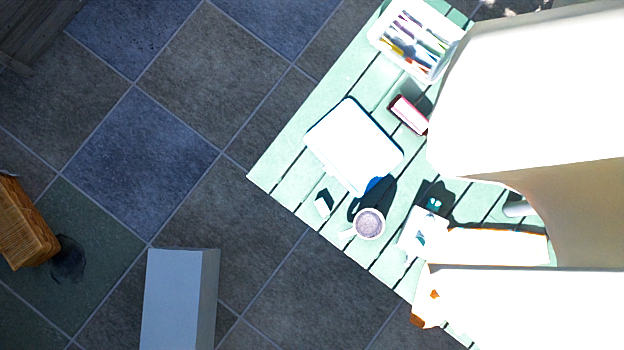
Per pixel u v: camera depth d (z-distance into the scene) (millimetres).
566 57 588
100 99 2292
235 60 2317
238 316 2200
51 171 2256
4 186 2237
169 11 2339
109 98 2293
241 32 2331
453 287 760
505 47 713
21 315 2189
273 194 1505
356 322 2197
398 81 1540
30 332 2182
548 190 929
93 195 2246
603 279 522
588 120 555
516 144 668
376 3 2351
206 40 2325
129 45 2321
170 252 1867
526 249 1483
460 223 1498
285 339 2187
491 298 696
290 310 2200
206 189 2253
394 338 2192
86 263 2214
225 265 2218
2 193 2094
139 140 2274
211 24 2334
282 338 2187
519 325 680
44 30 2222
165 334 1836
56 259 2214
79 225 2231
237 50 2322
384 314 2201
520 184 951
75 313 2191
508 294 660
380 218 1470
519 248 1483
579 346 619
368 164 1508
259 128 2285
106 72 2305
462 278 735
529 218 1500
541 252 1485
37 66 2306
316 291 2209
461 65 806
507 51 704
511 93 670
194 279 1857
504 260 1480
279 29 2334
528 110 635
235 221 2239
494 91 706
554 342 651
